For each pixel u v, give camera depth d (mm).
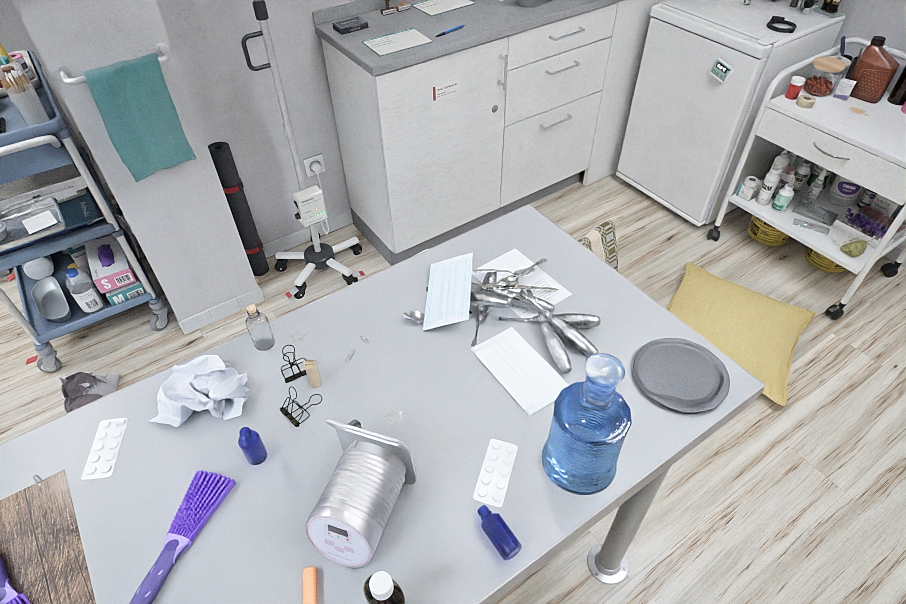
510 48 2110
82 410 1008
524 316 1145
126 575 815
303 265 2522
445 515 868
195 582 807
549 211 2761
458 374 1049
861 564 1622
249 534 853
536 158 2558
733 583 1593
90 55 1544
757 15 2228
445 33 1991
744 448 1878
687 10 2275
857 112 2058
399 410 998
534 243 1299
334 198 2583
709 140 2362
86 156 2205
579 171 2798
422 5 2178
